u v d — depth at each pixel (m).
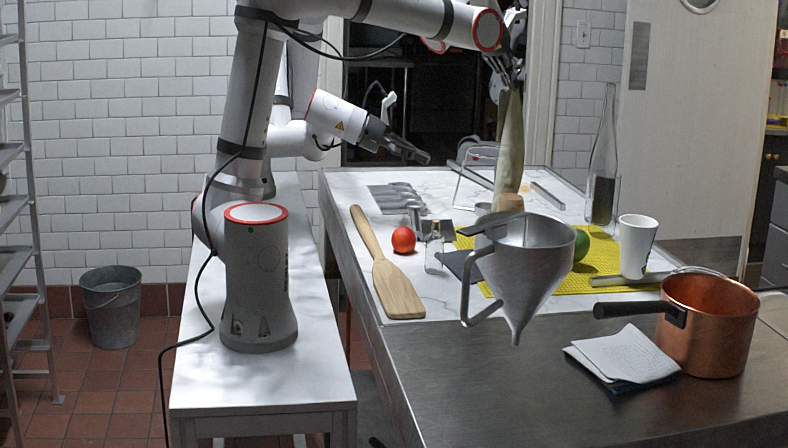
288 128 1.793
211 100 3.162
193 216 1.422
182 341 1.293
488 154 4.777
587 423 1.008
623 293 1.471
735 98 3.569
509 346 1.223
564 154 3.549
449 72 6.765
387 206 1.913
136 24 3.010
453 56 6.740
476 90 6.907
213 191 1.361
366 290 1.417
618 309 1.051
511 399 1.067
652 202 3.624
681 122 3.538
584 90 3.480
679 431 0.985
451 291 1.458
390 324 1.286
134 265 3.289
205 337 1.328
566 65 3.429
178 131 3.169
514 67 1.650
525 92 3.571
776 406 1.036
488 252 1.008
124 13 2.987
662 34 3.391
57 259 3.209
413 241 1.630
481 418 1.019
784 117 3.973
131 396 2.732
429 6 1.350
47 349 2.550
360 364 3.073
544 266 1.002
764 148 4.008
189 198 3.258
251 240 1.244
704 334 1.101
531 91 3.494
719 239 3.776
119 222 3.223
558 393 1.084
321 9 1.244
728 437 1.008
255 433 1.145
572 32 3.390
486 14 1.418
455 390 1.088
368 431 2.110
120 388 2.778
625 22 3.427
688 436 0.989
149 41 3.041
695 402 1.056
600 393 1.084
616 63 3.475
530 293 1.028
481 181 2.168
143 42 3.037
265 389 1.175
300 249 1.763
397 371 1.136
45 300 2.531
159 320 3.349
